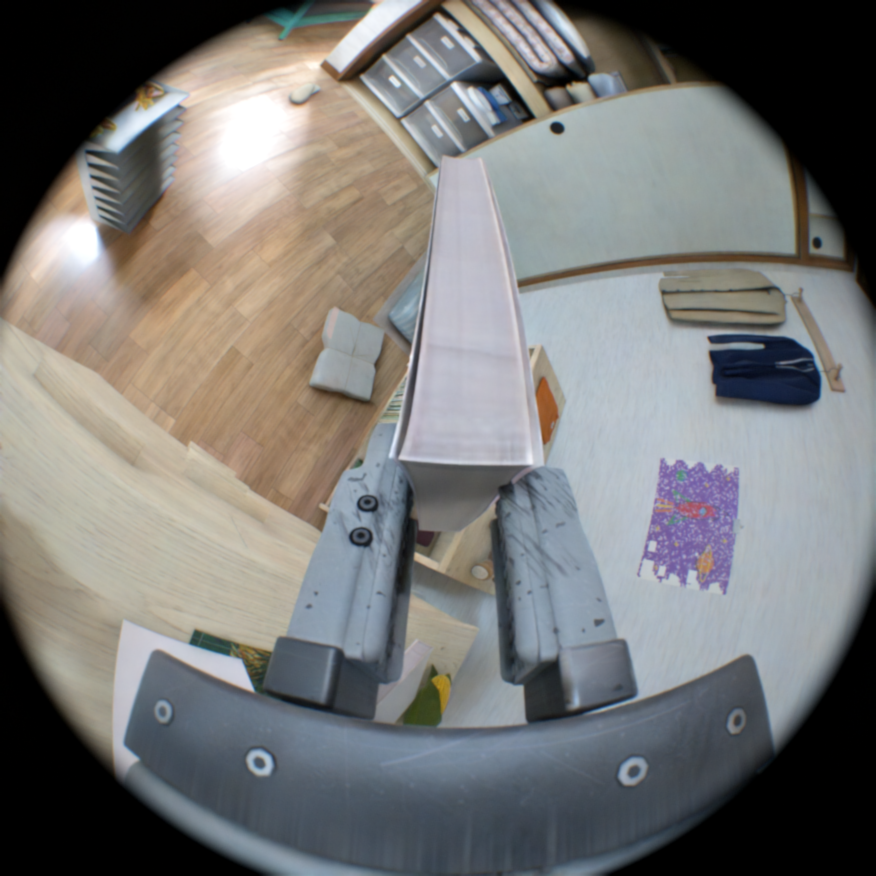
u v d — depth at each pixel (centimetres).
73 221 29.6
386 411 125.7
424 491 8.1
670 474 73.3
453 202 9.9
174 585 18.5
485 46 54.7
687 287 98.1
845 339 36.0
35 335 31.3
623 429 91.9
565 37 38.8
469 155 113.5
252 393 92.8
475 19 39.9
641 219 102.2
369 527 6.2
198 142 52.7
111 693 10.7
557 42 42.1
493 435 6.0
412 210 132.8
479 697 67.8
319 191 96.1
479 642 79.2
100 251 42.8
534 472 7.1
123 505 15.6
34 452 9.1
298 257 96.9
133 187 35.5
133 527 16.2
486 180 11.0
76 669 8.6
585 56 44.7
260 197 79.6
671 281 104.4
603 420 98.7
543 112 81.0
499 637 6.2
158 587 17.3
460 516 11.9
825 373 43.0
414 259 137.9
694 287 95.4
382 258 124.5
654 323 106.0
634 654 53.4
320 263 103.9
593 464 92.2
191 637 18.8
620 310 122.6
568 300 150.4
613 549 73.4
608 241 123.6
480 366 6.6
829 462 36.3
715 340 75.8
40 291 28.6
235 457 90.2
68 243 31.6
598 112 65.4
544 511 6.1
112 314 52.7
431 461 5.8
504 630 6.2
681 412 80.6
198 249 69.3
